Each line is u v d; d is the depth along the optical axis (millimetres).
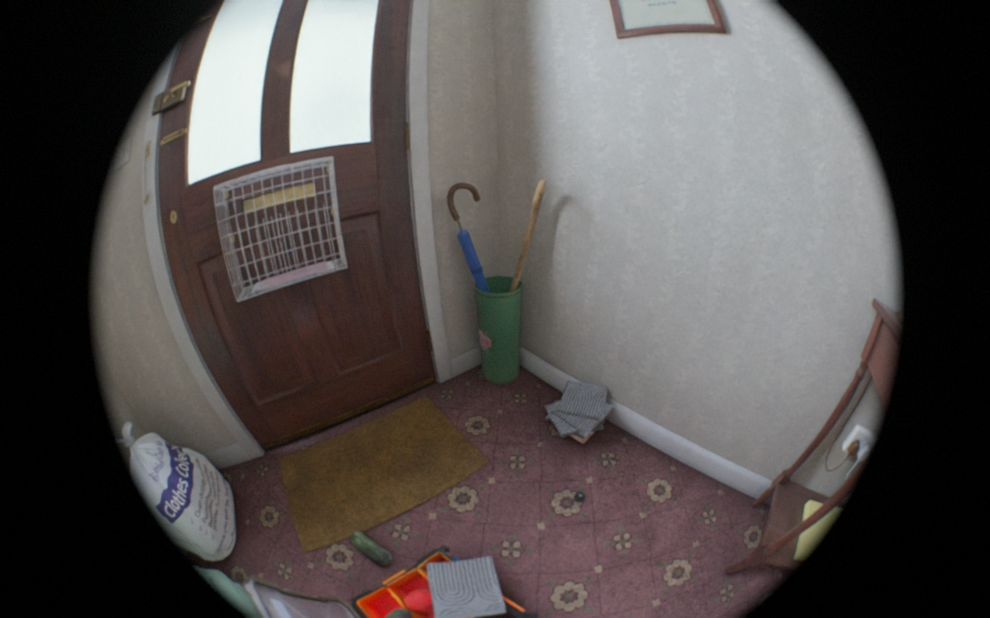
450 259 1061
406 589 365
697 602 187
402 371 1066
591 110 661
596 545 491
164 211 302
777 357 417
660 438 759
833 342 260
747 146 364
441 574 373
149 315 311
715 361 581
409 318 1019
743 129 353
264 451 694
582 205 815
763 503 377
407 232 909
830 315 269
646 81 492
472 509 643
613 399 923
